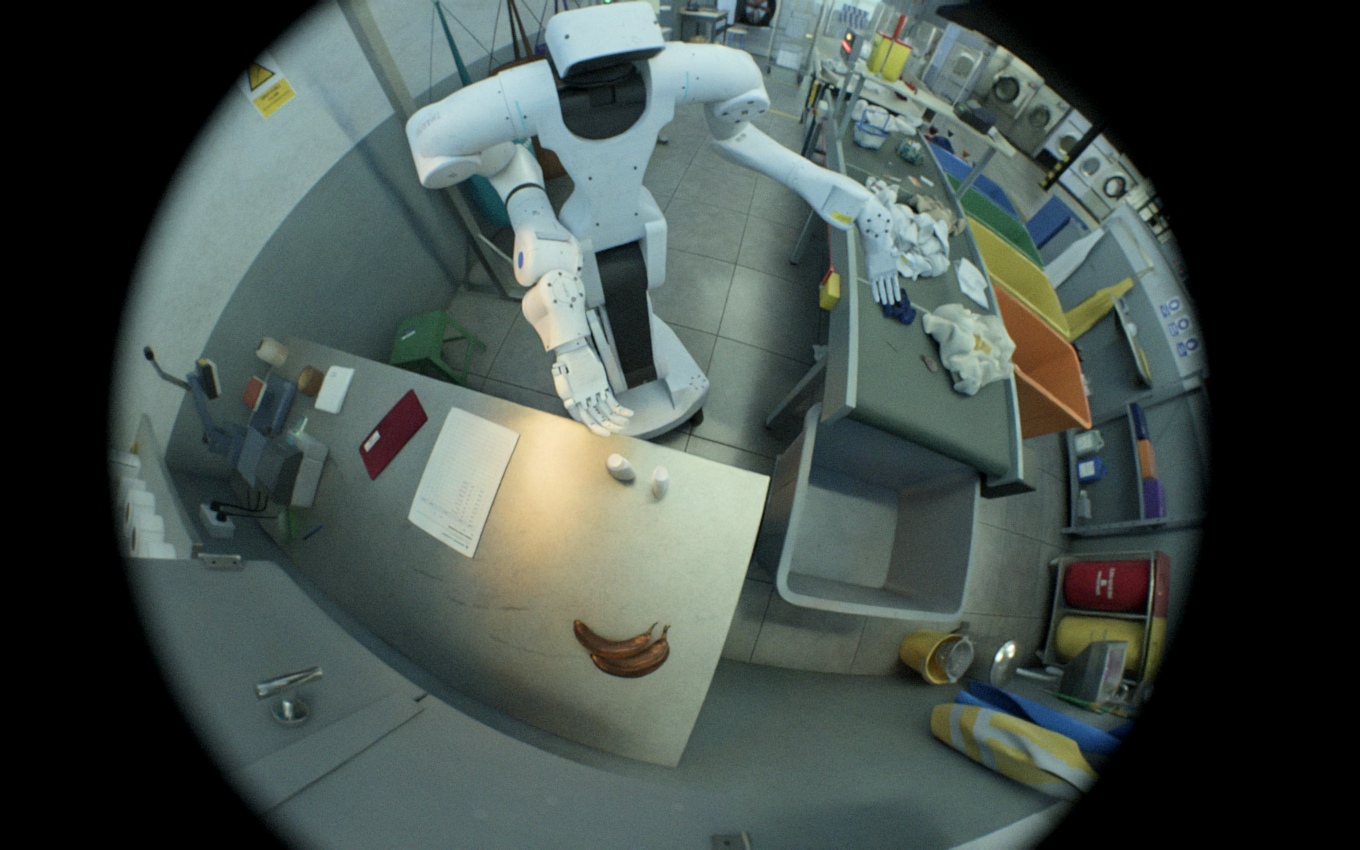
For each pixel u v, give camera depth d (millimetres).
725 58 259
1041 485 1552
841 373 846
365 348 1318
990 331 798
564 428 702
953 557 917
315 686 143
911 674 1281
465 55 903
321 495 648
